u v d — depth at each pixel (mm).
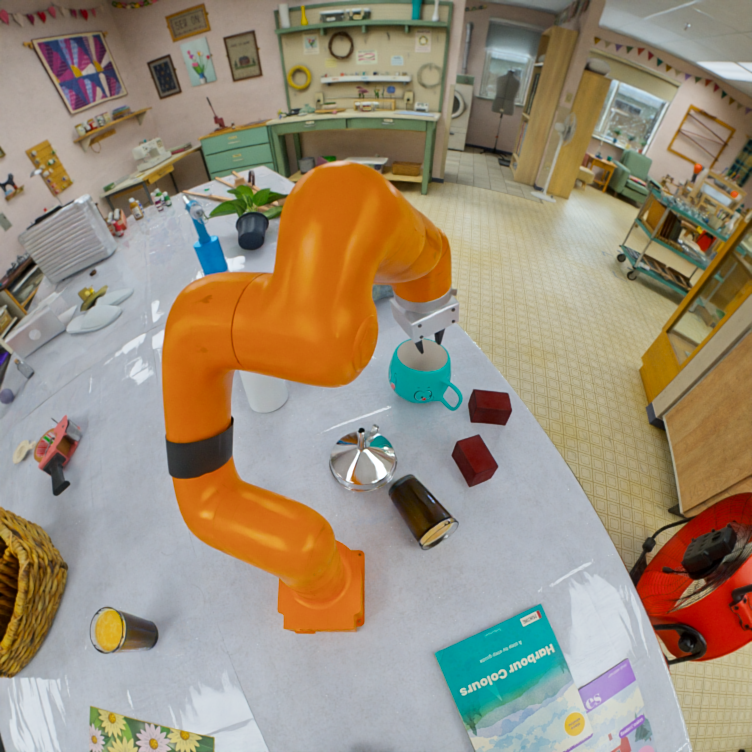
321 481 629
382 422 655
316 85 1136
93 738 527
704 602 750
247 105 1281
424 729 542
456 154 2688
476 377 683
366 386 675
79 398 699
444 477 631
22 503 636
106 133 955
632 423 1526
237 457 642
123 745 527
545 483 630
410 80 1052
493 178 2394
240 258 812
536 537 608
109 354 729
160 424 664
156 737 532
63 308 835
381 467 601
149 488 632
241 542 319
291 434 651
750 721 1186
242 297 173
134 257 882
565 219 2147
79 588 589
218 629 573
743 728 1181
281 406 666
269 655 567
